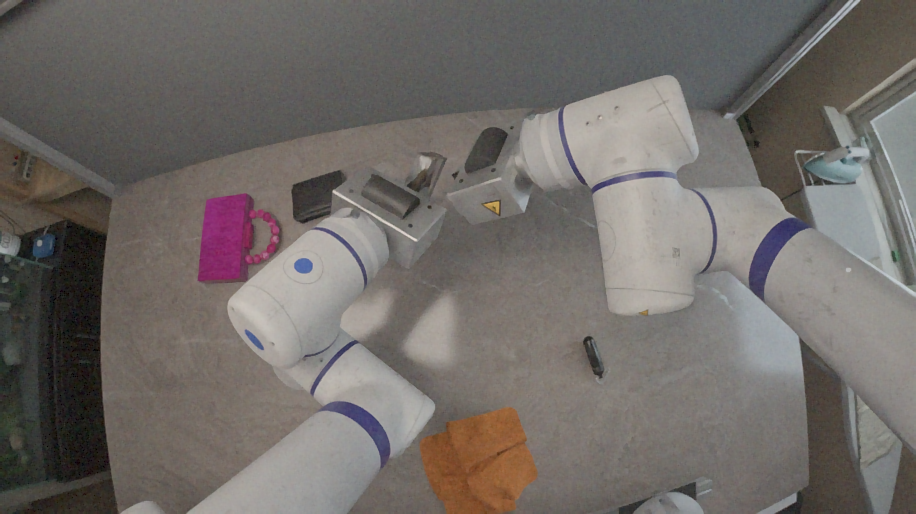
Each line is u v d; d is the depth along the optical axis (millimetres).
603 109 362
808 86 1040
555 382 740
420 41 626
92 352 1047
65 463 790
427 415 454
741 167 855
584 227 812
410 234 483
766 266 295
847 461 946
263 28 515
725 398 721
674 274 334
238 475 257
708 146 867
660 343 754
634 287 349
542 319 769
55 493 921
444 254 799
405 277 789
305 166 848
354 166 846
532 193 830
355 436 352
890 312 168
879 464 623
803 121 1118
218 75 589
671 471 687
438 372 746
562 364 748
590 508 675
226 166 853
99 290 1135
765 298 305
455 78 747
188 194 838
